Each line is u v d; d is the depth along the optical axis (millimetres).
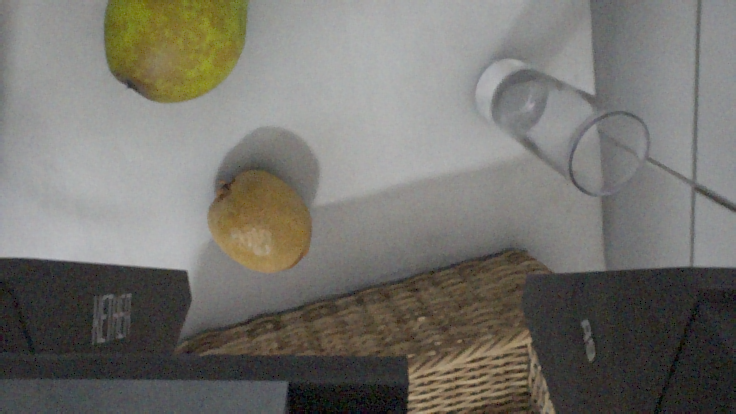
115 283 128
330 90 348
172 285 167
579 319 139
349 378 73
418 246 407
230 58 281
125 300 134
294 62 337
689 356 94
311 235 349
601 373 126
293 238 334
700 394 91
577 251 444
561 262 444
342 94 351
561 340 151
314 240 385
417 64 355
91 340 117
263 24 324
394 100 361
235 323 395
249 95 338
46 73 308
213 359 76
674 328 98
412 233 402
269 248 330
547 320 162
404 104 363
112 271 126
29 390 71
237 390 72
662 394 102
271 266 338
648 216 426
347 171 372
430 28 349
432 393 457
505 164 398
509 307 362
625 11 377
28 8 294
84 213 341
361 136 365
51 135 320
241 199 325
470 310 368
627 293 115
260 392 72
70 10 299
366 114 360
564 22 368
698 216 374
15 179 324
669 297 99
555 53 375
